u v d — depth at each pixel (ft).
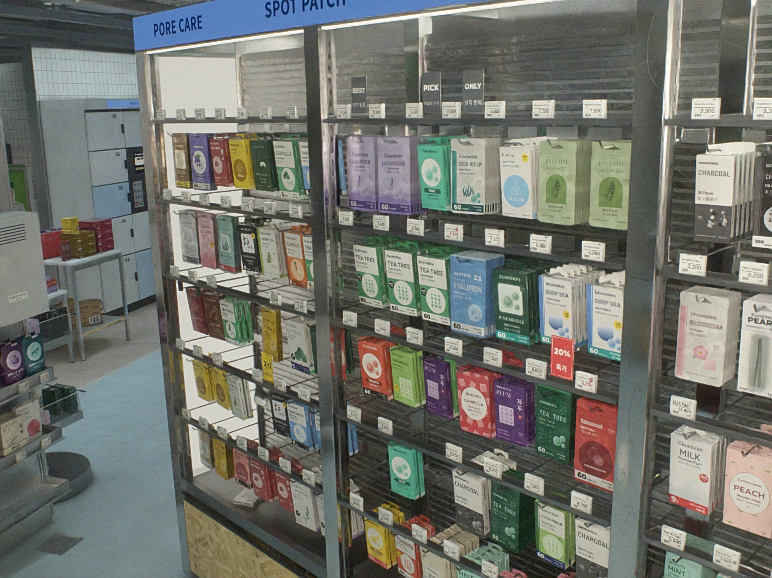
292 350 7.806
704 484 4.780
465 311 5.955
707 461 4.724
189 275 8.542
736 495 4.709
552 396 5.559
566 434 5.519
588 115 4.697
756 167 4.608
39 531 11.097
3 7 18.843
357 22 5.986
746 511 4.691
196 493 9.448
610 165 4.905
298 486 8.052
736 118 4.102
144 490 12.307
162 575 10.018
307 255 7.266
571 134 6.105
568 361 5.131
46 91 21.484
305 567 7.960
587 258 4.878
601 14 7.091
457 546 6.226
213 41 7.449
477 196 5.677
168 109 8.746
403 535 6.646
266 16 6.745
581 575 5.659
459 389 6.221
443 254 6.227
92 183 21.223
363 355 7.014
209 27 7.404
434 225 7.320
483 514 6.240
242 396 8.616
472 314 5.911
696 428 4.930
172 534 11.006
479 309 5.855
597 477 5.329
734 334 4.637
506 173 5.528
